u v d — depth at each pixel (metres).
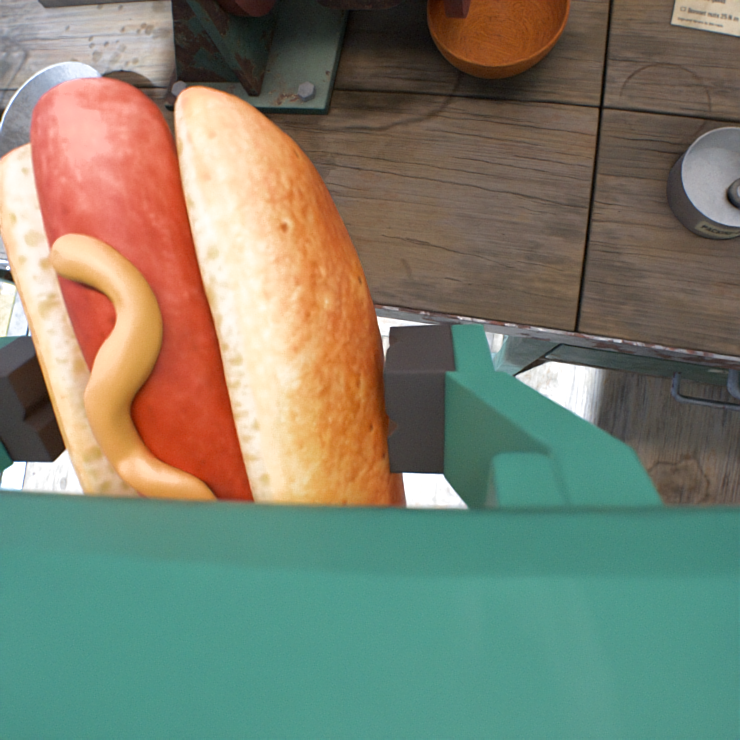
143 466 0.058
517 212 0.401
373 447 0.073
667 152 0.383
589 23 0.404
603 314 0.382
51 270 0.060
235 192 0.054
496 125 0.410
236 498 0.067
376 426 0.073
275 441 0.061
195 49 0.402
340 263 0.067
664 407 1.192
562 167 0.397
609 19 0.408
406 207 0.417
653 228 0.381
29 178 0.058
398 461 0.068
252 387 0.059
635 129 0.389
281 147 0.059
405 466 0.068
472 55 0.411
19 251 0.058
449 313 0.405
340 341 0.067
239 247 0.055
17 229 0.058
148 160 0.052
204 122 0.052
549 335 0.401
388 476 0.076
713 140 0.365
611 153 0.392
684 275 0.373
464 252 0.405
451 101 0.419
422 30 0.430
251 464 0.062
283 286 0.058
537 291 0.392
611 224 0.387
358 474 0.070
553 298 0.390
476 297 0.401
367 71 0.435
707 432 1.169
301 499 0.064
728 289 0.367
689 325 0.370
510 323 0.396
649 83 0.391
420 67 0.427
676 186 0.362
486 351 0.063
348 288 0.069
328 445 0.066
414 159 0.420
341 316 0.067
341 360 0.067
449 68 0.422
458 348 0.064
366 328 0.073
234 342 0.058
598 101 0.398
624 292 0.381
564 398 1.237
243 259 0.056
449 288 0.405
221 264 0.055
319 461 0.065
